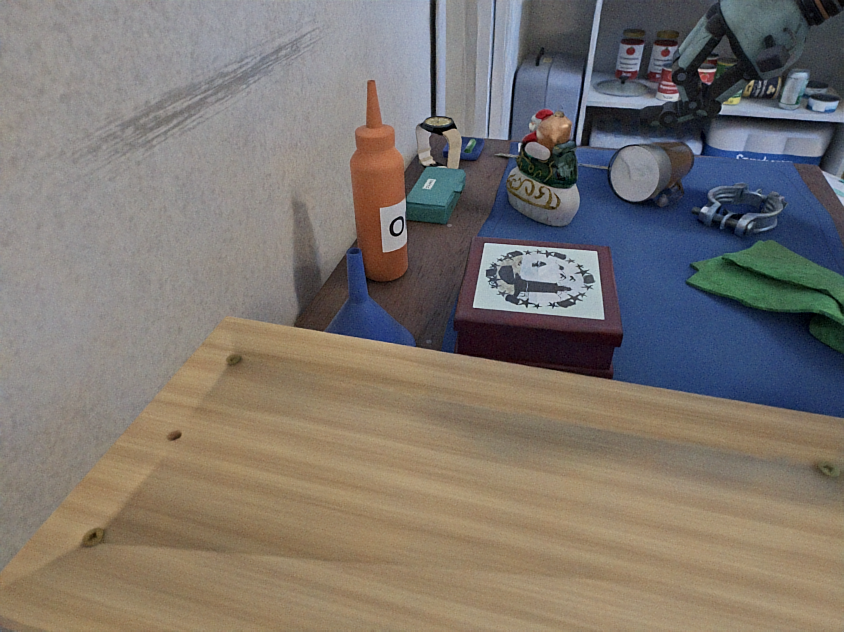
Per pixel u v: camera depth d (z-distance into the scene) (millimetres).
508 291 507
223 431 275
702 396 287
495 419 278
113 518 239
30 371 315
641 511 236
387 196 563
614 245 673
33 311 311
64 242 323
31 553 227
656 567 218
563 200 683
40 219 306
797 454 258
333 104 639
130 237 372
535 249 562
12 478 314
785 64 600
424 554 224
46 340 322
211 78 427
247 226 506
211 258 461
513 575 216
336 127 656
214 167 447
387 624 203
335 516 237
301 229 609
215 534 232
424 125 807
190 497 246
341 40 634
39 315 315
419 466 257
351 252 470
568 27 2289
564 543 226
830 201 751
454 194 743
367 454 262
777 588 210
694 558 220
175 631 203
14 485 316
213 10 417
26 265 303
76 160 323
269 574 218
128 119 355
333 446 266
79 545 229
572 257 549
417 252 671
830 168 2035
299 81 557
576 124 2347
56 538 232
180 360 442
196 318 454
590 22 2258
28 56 286
